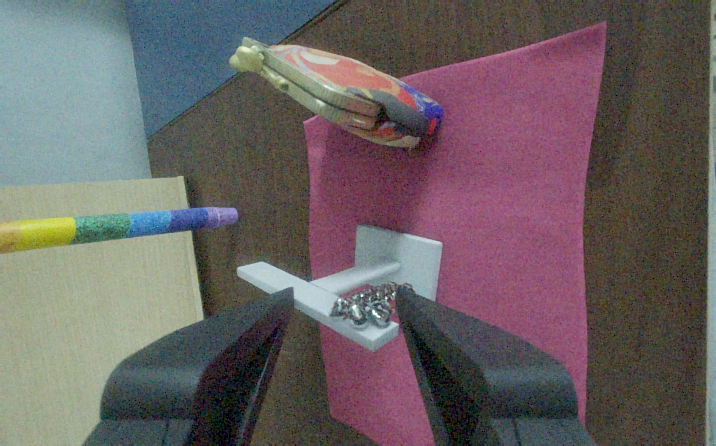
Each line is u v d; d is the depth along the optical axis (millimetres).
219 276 405
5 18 431
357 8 206
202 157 393
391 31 191
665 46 116
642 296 129
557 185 143
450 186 178
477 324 95
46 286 383
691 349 122
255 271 171
